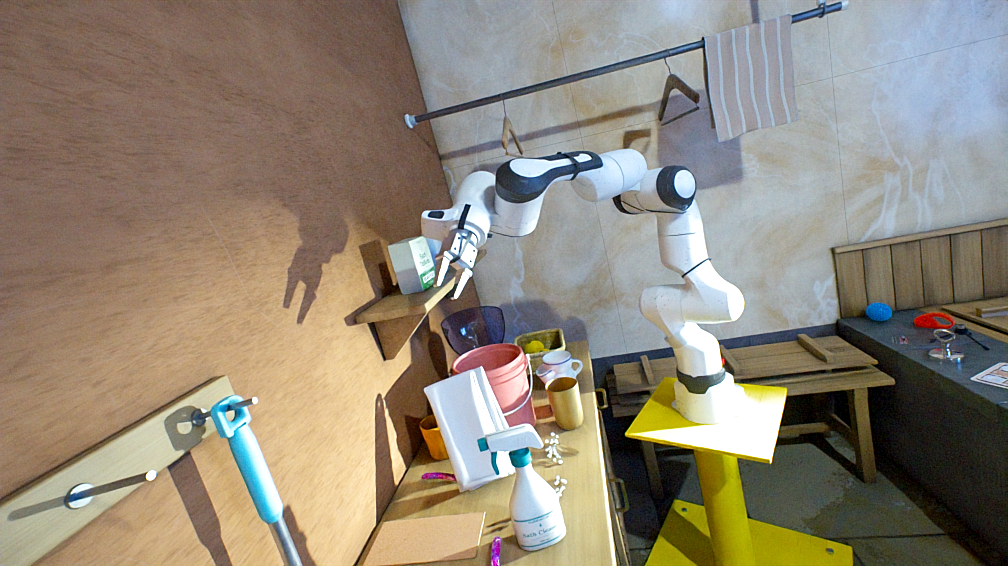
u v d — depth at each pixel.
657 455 1.976
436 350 1.365
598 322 1.943
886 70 1.581
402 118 1.517
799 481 1.663
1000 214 1.637
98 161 0.500
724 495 1.220
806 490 1.617
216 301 0.611
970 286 1.694
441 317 1.472
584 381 1.252
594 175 0.937
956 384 1.260
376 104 1.319
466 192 0.897
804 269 1.773
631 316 1.916
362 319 0.939
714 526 1.270
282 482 0.657
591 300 1.924
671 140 1.731
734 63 1.359
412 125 1.560
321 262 0.873
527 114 1.783
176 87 0.625
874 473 1.580
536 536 0.709
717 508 1.241
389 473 0.949
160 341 0.523
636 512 1.685
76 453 0.424
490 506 0.838
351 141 1.110
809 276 1.776
